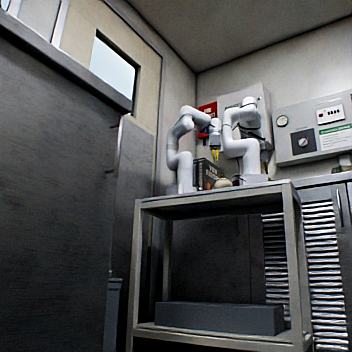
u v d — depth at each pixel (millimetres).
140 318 1593
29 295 540
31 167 589
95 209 712
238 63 2444
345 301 1209
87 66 1578
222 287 1533
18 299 522
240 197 1229
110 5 1797
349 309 1192
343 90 1889
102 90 769
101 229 717
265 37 2242
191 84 2572
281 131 1964
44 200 602
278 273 1401
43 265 575
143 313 1619
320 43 2076
